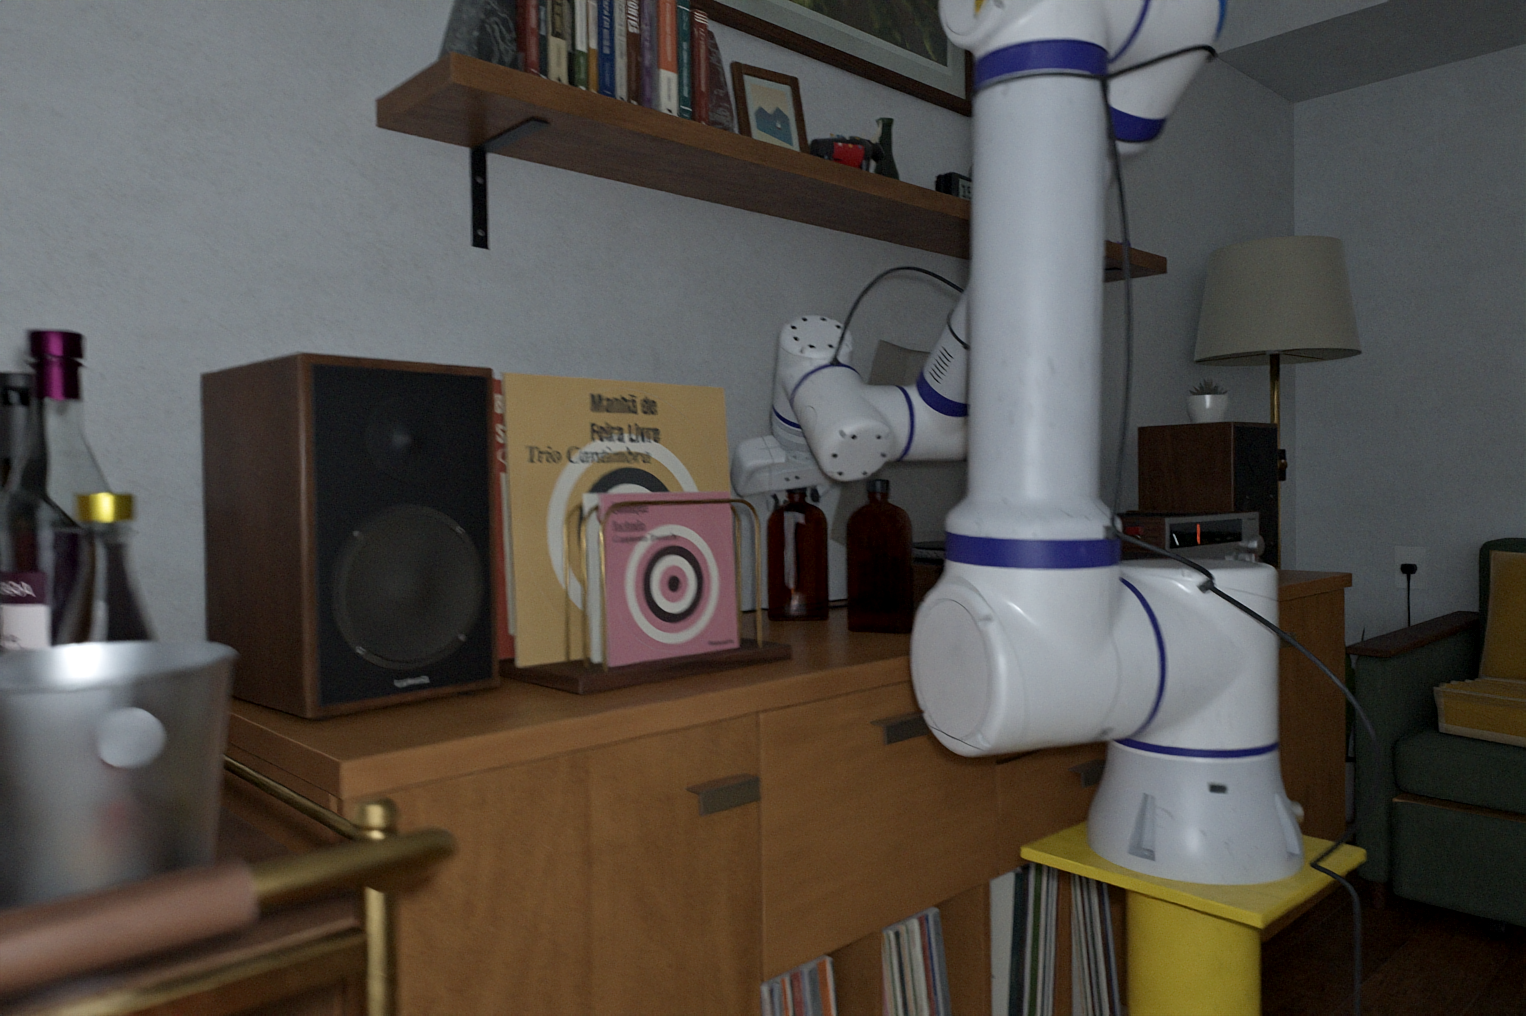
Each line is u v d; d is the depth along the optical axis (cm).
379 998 51.2
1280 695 209.2
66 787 47.9
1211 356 263.0
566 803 97.3
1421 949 223.8
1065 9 90.6
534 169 149.4
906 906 130.7
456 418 104.8
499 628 119.6
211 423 107.4
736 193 166.2
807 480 158.8
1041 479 93.1
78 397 70.0
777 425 150.0
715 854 109.6
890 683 126.5
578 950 98.3
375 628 98.4
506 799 93.1
